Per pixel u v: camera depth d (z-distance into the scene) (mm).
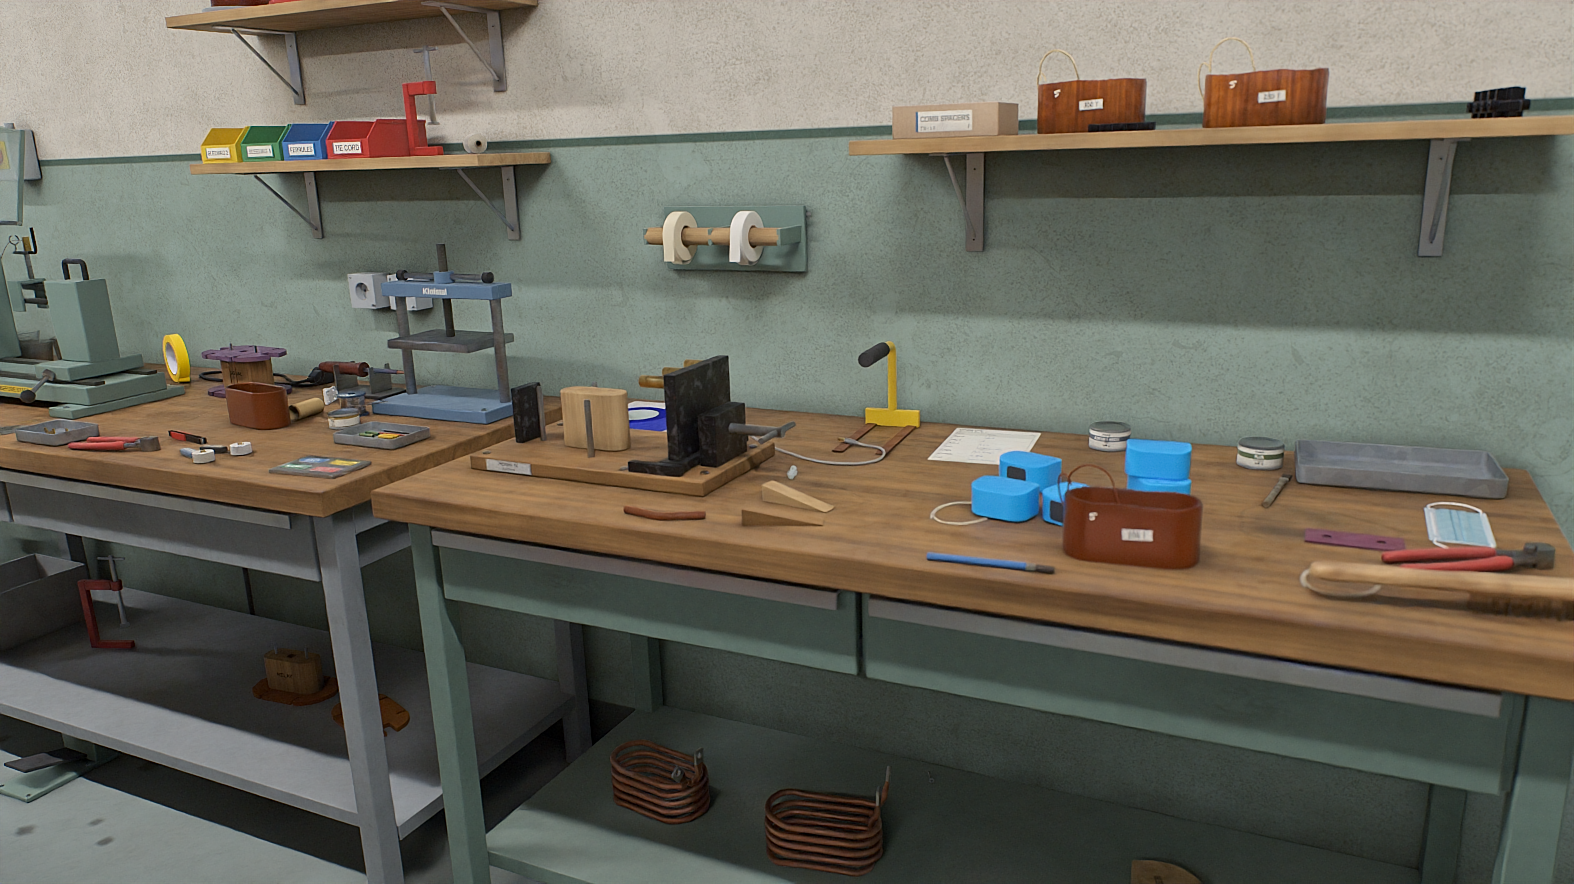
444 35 2274
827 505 1548
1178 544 1277
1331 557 1309
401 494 1676
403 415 2228
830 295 2041
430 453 1952
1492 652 1071
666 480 1634
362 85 2401
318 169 2218
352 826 2313
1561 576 1232
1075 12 1739
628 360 2274
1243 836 1893
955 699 2135
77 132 2849
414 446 1995
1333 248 1663
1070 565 1311
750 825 1969
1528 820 1131
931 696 2156
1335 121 1621
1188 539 1278
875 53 1893
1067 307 1857
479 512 1609
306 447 2013
